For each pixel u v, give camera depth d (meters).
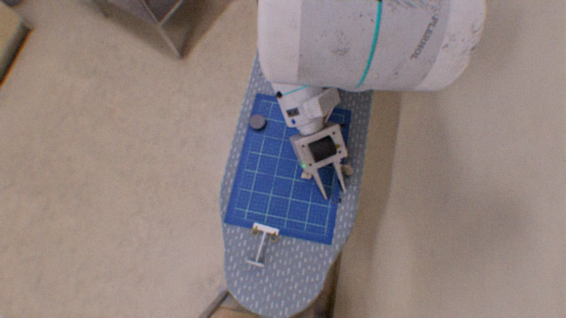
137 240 1.423
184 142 1.564
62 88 1.646
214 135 1.577
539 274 0.312
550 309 0.293
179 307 1.344
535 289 0.314
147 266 1.391
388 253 0.763
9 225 1.437
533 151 0.353
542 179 0.332
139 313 1.335
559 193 0.308
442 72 0.212
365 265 0.945
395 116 0.935
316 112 0.489
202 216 1.458
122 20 1.776
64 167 1.521
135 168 1.523
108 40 1.736
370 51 0.200
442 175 0.561
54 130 1.576
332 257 0.603
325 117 0.679
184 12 1.797
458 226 0.476
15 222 1.442
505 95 0.424
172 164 1.530
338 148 0.563
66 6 1.801
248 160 0.656
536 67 0.374
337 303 1.238
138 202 1.474
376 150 1.088
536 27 0.388
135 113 1.608
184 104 1.626
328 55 0.203
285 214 0.624
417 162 0.691
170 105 1.623
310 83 0.236
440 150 0.589
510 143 0.394
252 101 0.699
